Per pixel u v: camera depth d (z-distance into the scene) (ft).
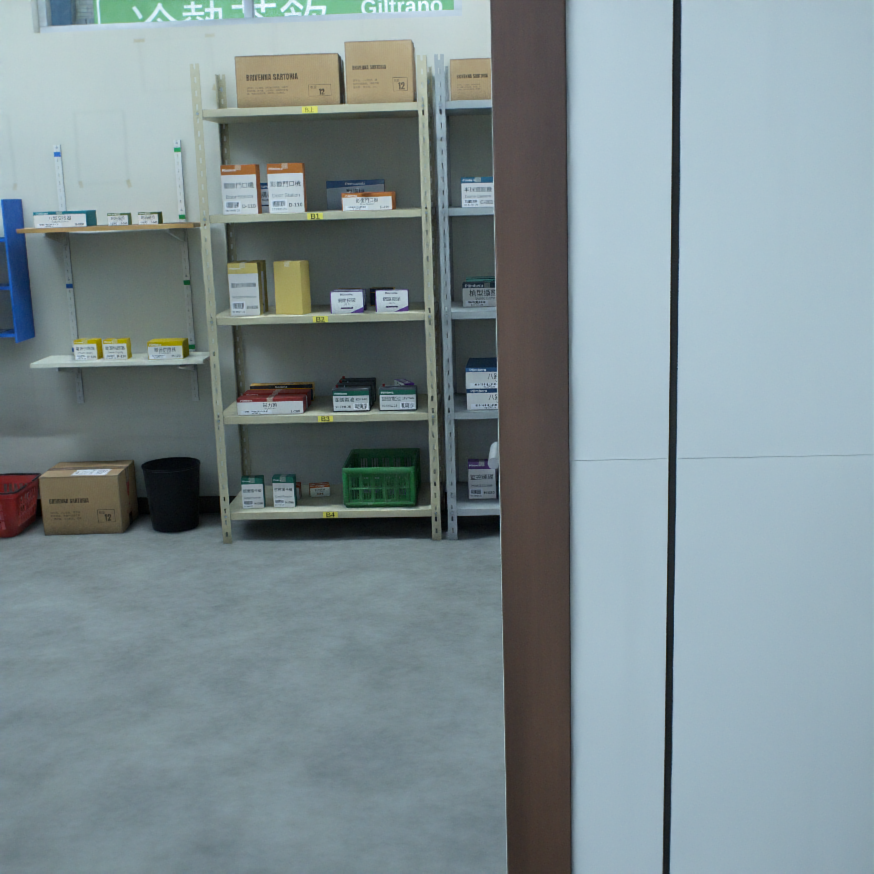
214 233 16.349
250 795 9.099
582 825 2.933
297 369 16.716
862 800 2.889
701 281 2.633
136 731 10.246
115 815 8.852
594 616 2.813
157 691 11.066
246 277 15.126
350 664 11.574
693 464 2.724
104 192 16.287
